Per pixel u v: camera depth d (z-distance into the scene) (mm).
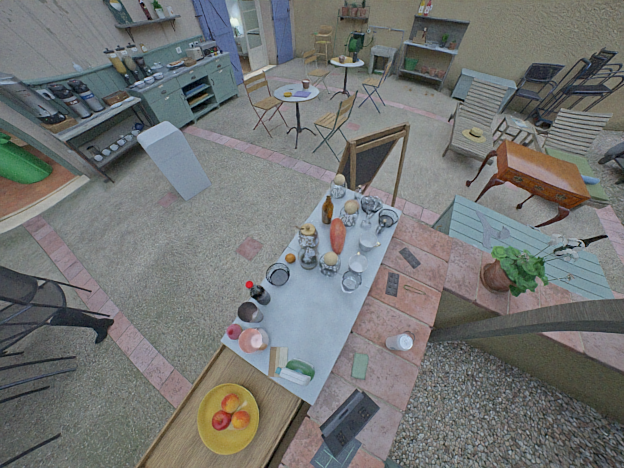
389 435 673
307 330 789
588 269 1201
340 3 3951
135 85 2348
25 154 2567
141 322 1604
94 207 2365
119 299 1709
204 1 2813
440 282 1006
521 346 1069
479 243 1339
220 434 653
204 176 2348
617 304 463
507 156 1632
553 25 2879
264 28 4346
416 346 850
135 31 2372
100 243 2053
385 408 726
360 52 4649
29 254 1981
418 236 1159
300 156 2761
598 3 2687
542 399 1240
